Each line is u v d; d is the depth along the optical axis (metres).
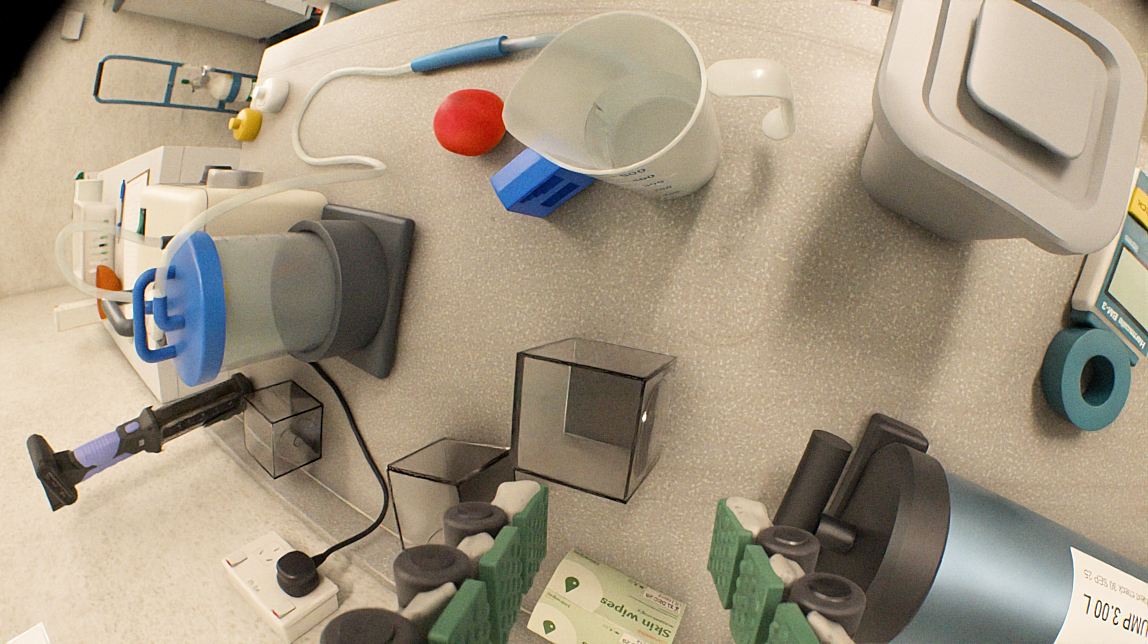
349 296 0.319
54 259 0.850
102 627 0.219
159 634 0.253
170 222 0.255
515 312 0.345
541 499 0.121
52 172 0.689
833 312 0.263
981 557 0.165
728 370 0.300
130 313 0.535
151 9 0.659
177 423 0.412
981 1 0.078
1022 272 0.202
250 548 0.361
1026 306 0.207
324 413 0.474
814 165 0.238
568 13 0.253
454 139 0.273
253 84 1.206
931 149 0.109
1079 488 0.215
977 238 0.177
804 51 0.211
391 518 0.476
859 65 0.201
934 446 0.259
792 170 0.244
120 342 0.627
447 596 0.069
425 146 0.329
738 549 0.104
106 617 0.229
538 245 0.322
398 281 0.358
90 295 0.918
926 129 0.107
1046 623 0.147
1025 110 0.084
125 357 0.646
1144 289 0.141
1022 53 0.075
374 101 0.333
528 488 0.119
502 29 0.273
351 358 0.399
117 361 0.619
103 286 0.498
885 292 0.246
